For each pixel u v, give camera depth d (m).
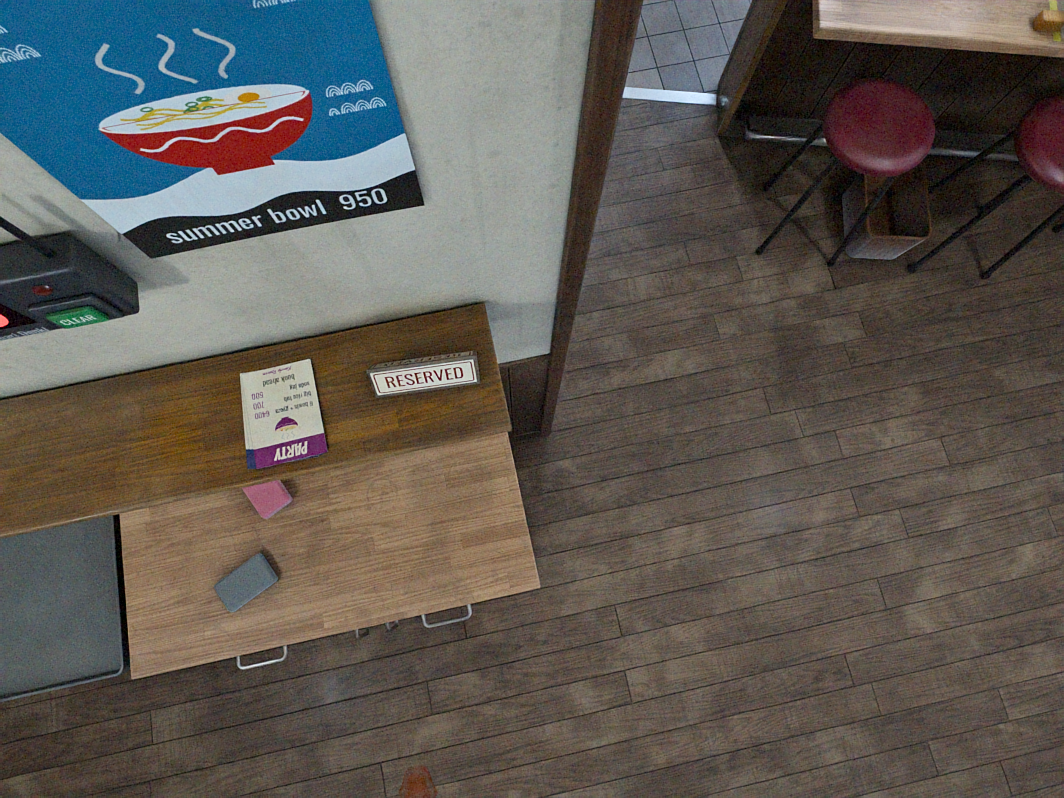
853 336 2.374
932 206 2.496
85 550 1.426
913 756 2.052
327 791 2.026
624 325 2.382
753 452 2.275
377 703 2.085
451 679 2.102
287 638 1.325
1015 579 2.178
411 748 2.055
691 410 2.309
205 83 0.506
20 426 0.991
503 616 2.147
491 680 2.101
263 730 2.066
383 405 0.999
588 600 2.159
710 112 2.589
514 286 1.017
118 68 0.476
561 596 2.162
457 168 0.691
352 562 1.360
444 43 0.526
